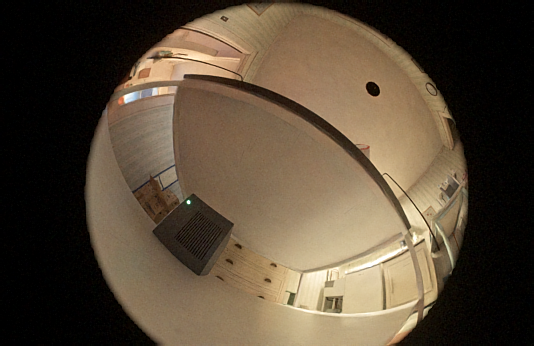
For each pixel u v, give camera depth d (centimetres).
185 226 31.7
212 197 79.8
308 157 40.7
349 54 58.1
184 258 24.9
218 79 26.6
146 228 17.4
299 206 56.8
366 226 49.8
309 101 141.6
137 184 66.2
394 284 55.9
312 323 14.6
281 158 44.5
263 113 35.1
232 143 46.7
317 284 178.9
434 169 72.4
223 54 83.7
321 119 29.2
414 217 108.9
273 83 135.4
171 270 10.3
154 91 109.3
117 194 6.7
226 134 44.6
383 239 50.6
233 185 63.3
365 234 53.4
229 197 71.7
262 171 51.2
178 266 16.3
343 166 37.7
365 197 41.1
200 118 42.1
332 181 43.0
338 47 55.3
